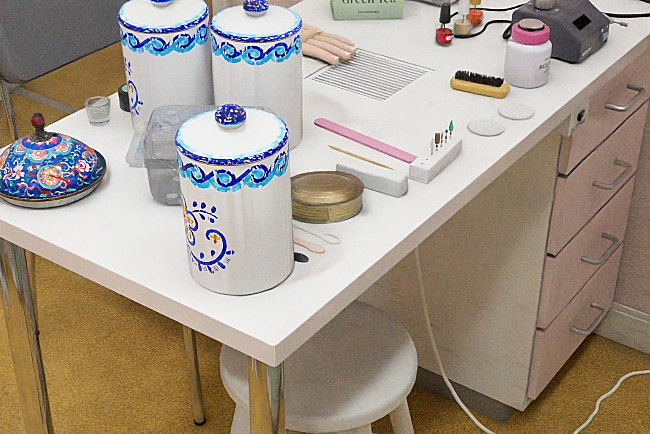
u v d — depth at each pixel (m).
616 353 2.334
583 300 2.126
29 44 2.031
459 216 1.971
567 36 1.731
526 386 2.055
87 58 3.610
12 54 2.004
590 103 1.795
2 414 2.153
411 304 2.136
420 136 1.536
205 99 1.501
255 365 1.235
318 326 1.202
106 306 2.457
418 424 2.141
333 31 1.857
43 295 2.490
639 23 1.901
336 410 1.512
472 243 1.980
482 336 2.064
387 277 2.143
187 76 1.460
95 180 1.383
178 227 1.329
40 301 2.470
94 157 1.406
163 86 1.459
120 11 1.457
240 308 1.191
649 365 2.301
